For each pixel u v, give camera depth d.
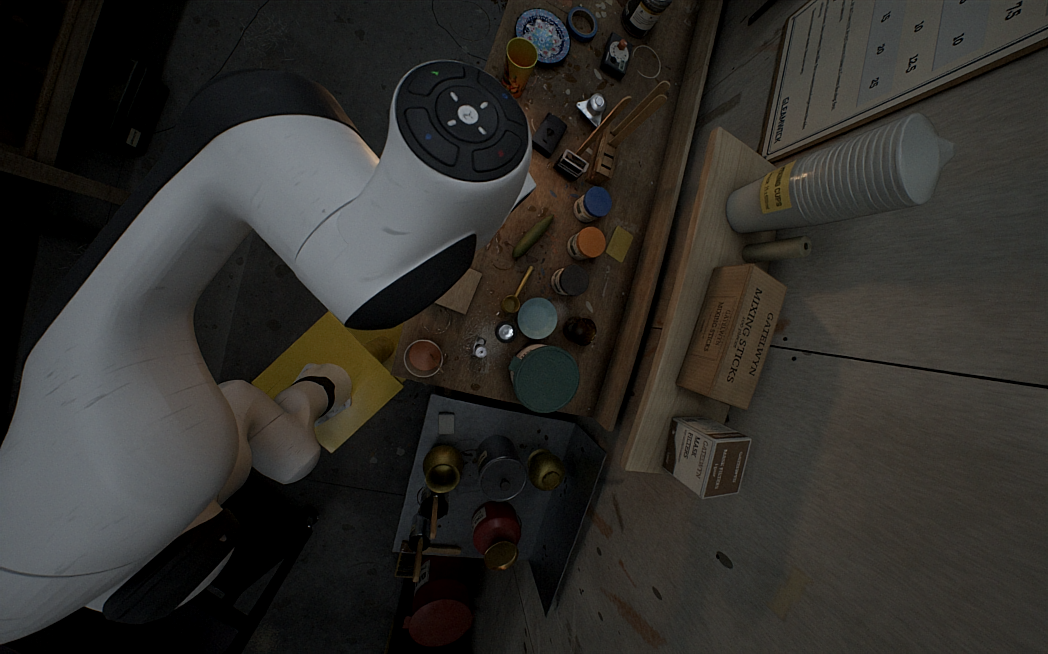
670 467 0.465
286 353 0.805
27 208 1.076
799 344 0.434
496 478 0.776
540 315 0.819
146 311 0.150
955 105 0.308
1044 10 0.248
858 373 0.351
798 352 0.432
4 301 1.080
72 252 1.137
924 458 0.274
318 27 1.315
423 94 0.121
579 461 0.897
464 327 0.774
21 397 0.120
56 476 0.118
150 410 0.146
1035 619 0.187
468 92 0.129
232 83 0.124
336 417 0.856
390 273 0.157
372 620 1.668
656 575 0.553
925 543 0.254
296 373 0.816
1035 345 0.224
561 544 0.844
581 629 0.698
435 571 1.386
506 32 0.726
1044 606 0.185
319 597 1.572
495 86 0.136
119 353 0.139
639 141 0.856
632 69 0.829
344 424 0.864
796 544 0.359
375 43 1.392
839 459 0.345
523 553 0.998
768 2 0.638
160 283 0.150
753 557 0.404
